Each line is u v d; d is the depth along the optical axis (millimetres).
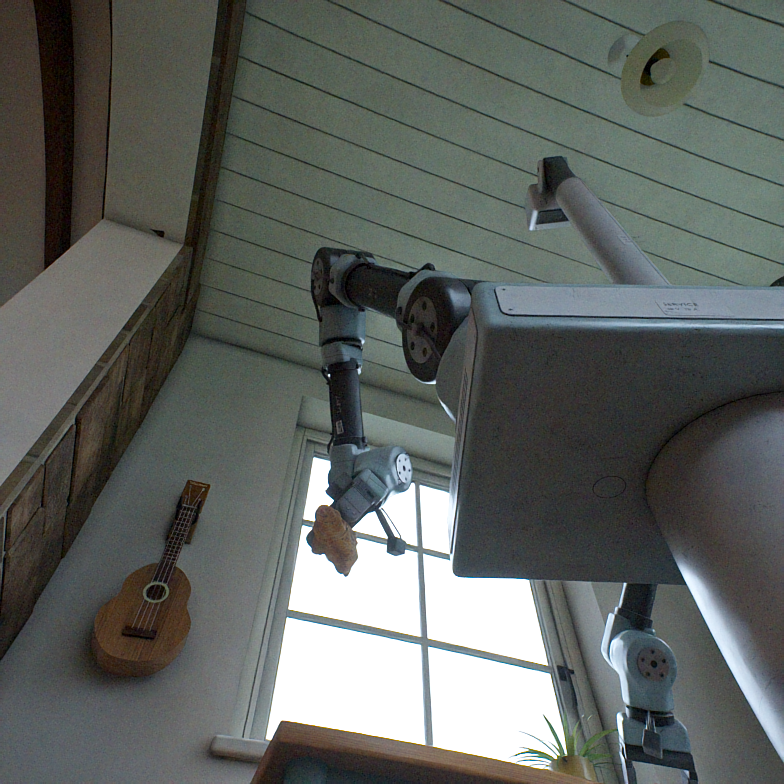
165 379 2049
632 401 477
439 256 2152
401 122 1914
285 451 1993
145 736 1241
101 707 1255
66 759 1183
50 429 1168
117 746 1216
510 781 781
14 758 1169
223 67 1639
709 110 1900
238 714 1465
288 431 2075
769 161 1990
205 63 1628
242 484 1820
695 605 2114
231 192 2022
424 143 1938
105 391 1335
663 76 1537
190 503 1622
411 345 739
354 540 890
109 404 1439
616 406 480
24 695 1237
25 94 2141
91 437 1337
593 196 948
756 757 1735
